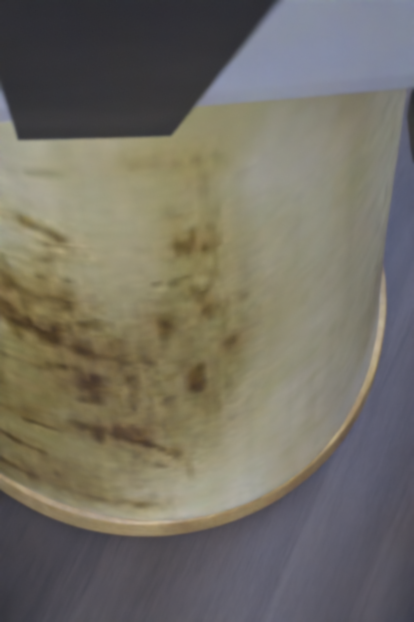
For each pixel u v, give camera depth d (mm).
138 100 76
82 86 69
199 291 160
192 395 184
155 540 229
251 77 86
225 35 56
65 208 142
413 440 235
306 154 147
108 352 171
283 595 225
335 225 166
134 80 68
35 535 230
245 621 223
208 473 209
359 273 189
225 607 224
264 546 228
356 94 147
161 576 227
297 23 79
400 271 248
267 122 136
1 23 51
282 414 203
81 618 224
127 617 224
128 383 178
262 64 85
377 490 232
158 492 213
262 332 175
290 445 215
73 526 230
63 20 51
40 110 79
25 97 73
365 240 183
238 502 223
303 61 84
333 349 199
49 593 226
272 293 168
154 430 192
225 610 224
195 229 148
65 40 56
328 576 226
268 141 139
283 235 158
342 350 204
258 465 214
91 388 181
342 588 225
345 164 157
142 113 82
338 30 80
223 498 220
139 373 176
